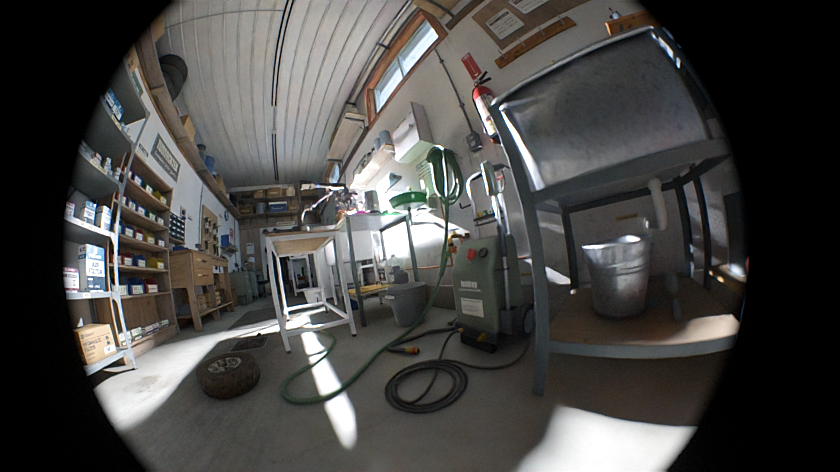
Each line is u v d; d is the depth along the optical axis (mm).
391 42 1693
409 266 1942
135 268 517
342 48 1747
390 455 285
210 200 2578
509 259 747
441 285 1539
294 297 3697
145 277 746
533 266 403
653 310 224
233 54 1053
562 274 772
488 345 699
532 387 413
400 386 588
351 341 1087
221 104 1779
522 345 677
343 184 1479
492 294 685
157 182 813
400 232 2015
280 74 1839
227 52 959
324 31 1362
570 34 342
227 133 2499
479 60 887
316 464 238
